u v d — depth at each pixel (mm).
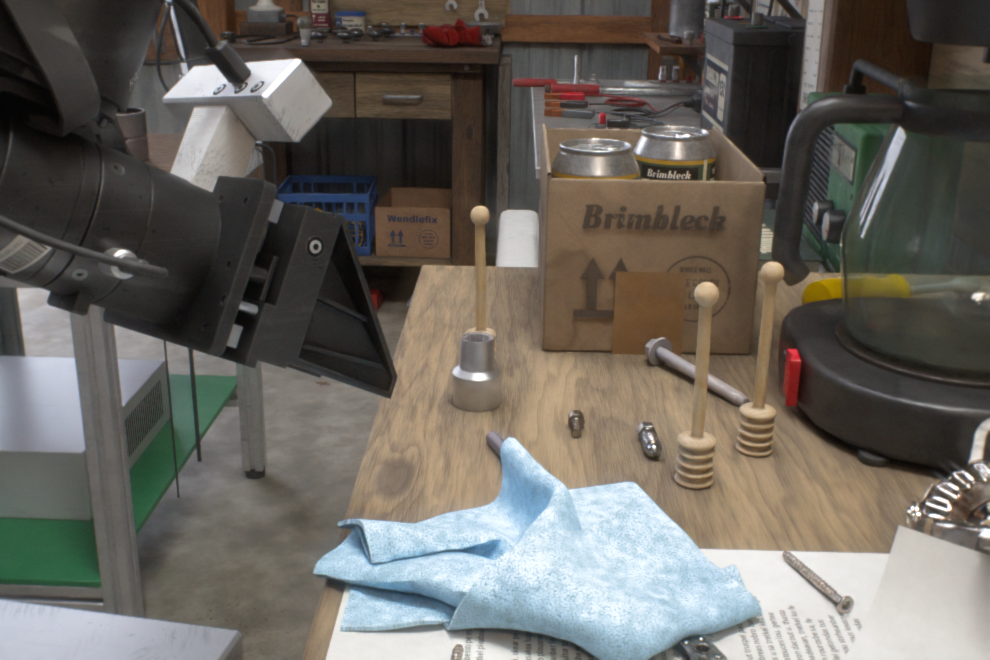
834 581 504
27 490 1870
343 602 484
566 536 474
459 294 903
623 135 935
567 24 3748
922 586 472
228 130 471
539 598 443
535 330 823
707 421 671
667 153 873
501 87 3423
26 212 403
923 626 463
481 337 689
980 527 472
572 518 490
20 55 396
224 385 2454
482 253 722
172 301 453
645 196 742
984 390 612
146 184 439
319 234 462
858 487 592
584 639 441
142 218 432
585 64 3845
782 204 648
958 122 595
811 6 1526
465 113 3372
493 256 4019
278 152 3777
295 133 456
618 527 495
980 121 588
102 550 1691
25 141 404
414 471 604
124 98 428
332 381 3102
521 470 534
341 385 3076
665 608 450
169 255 441
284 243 461
